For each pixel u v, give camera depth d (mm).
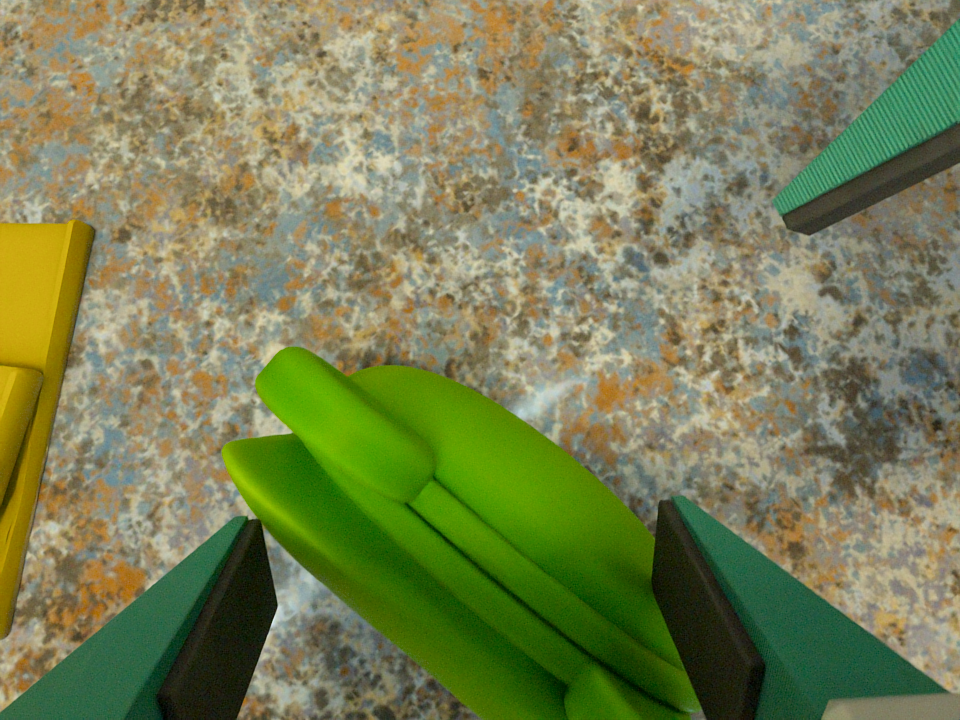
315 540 89
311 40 182
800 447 167
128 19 182
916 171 62
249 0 183
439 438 100
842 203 64
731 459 166
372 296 172
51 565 163
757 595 72
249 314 171
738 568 77
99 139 178
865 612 162
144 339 170
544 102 179
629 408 168
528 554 92
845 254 174
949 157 63
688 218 175
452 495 91
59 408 168
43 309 165
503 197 176
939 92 57
